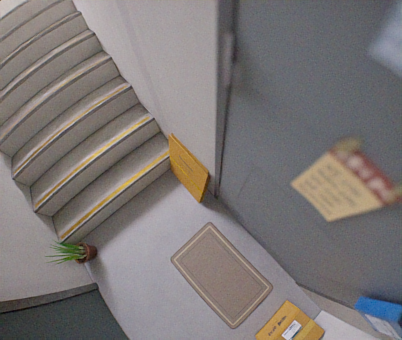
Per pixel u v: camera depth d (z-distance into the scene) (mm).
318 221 361
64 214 1024
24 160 846
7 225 585
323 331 637
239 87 297
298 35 153
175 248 1080
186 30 288
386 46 89
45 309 490
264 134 334
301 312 705
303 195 353
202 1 207
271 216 590
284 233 589
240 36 216
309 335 639
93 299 834
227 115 400
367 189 200
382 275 247
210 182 1036
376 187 184
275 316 834
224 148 544
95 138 1101
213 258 1038
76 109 1020
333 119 190
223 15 203
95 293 891
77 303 699
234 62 264
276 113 270
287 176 361
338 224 303
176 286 970
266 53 205
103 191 1098
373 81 120
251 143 396
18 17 691
